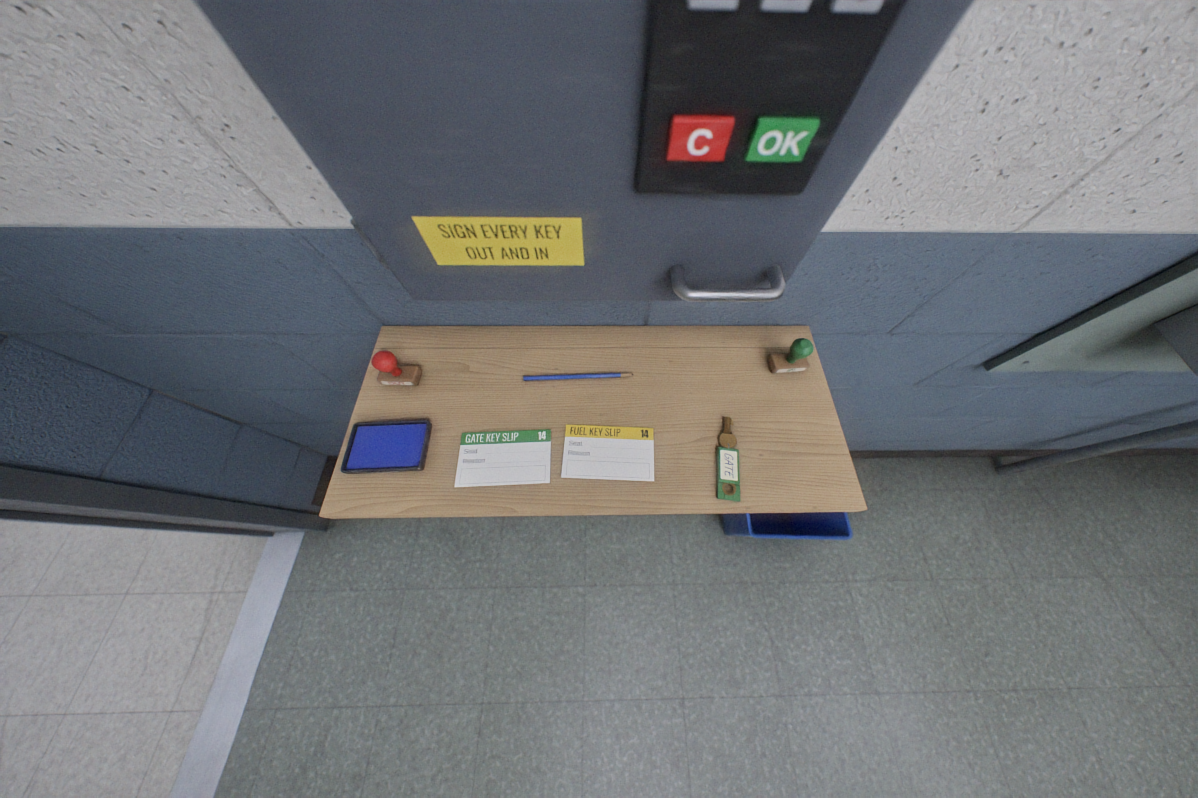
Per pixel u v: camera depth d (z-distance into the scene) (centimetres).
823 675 113.0
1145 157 36.1
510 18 17.5
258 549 125.8
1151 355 68.7
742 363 57.4
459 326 59.6
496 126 21.9
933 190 39.0
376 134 22.2
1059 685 113.0
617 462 49.7
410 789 99.7
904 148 35.0
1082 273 51.1
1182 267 48.9
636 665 113.2
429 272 32.9
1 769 99.9
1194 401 95.6
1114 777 103.7
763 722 107.6
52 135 32.8
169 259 46.3
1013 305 57.4
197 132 32.9
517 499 47.4
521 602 120.2
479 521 131.3
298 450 118.6
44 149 33.9
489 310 56.6
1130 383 84.7
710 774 102.3
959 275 51.4
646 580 123.8
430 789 99.8
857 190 38.9
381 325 60.1
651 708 108.6
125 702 106.8
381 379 52.8
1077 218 42.6
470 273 33.0
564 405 53.6
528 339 58.7
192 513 86.7
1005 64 29.1
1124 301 54.3
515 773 101.6
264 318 57.6
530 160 23.8
